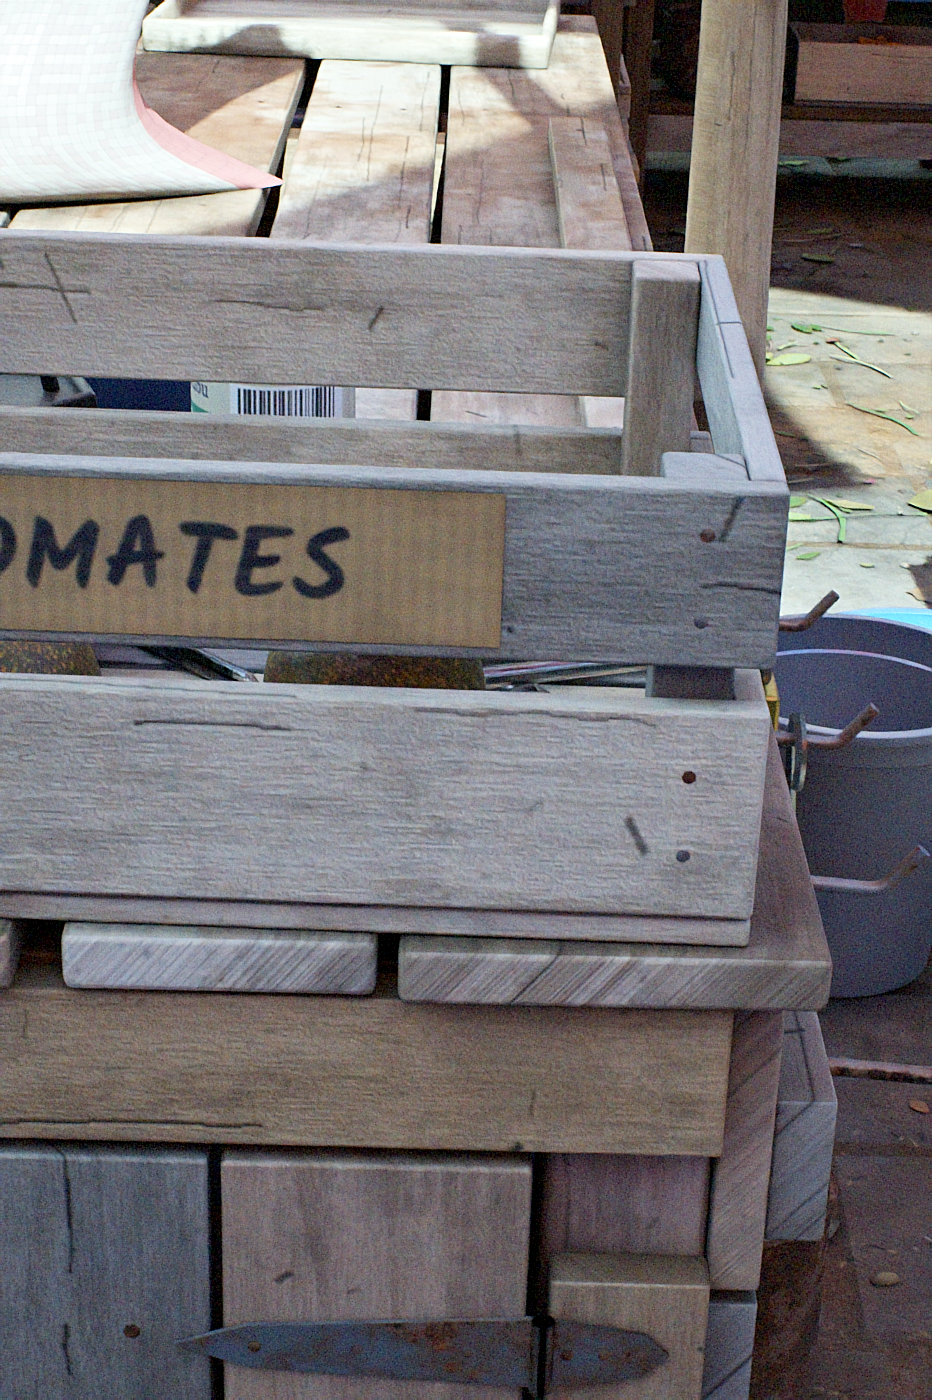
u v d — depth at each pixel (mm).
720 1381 906
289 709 775
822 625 2325
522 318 997
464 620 761
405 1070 832
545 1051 829
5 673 781
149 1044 829
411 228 1661
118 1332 878
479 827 791
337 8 2405
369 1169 849
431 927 810
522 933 810
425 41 2186
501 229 1667
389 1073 833
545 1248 885
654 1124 841
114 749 782
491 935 811
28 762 785
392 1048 829
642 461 994
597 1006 814
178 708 776
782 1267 1649
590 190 1683
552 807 787
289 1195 853
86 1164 848
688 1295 871
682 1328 877
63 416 1019
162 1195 853
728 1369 904
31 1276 868
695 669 778
